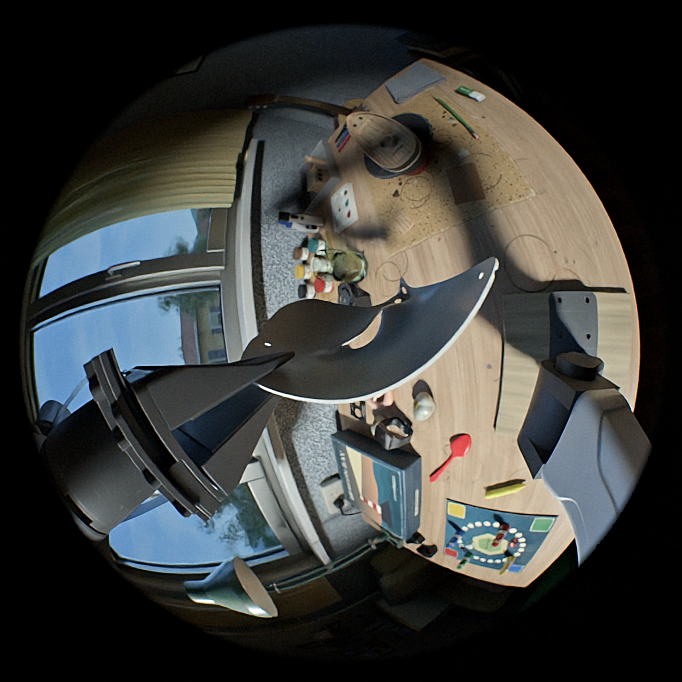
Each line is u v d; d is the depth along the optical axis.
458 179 0.204
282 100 0.404
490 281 0.056
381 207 0.346
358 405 0.514
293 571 0.425
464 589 0.315
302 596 0.326
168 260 0.420
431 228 0.273
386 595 0.364
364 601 0.489
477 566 0.185
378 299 0.405
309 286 0.525
